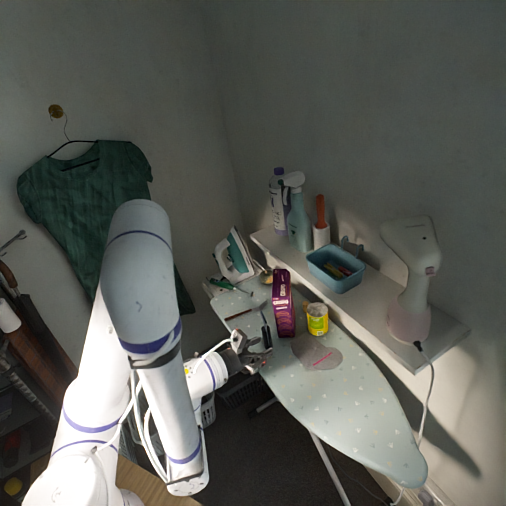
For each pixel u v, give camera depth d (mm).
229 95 1374
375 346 1167
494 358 759
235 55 1209
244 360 980
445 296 809
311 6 815
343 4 735
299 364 1176
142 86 1306
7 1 1032
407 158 748
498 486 918
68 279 1493
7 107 1135
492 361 767
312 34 847
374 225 930
